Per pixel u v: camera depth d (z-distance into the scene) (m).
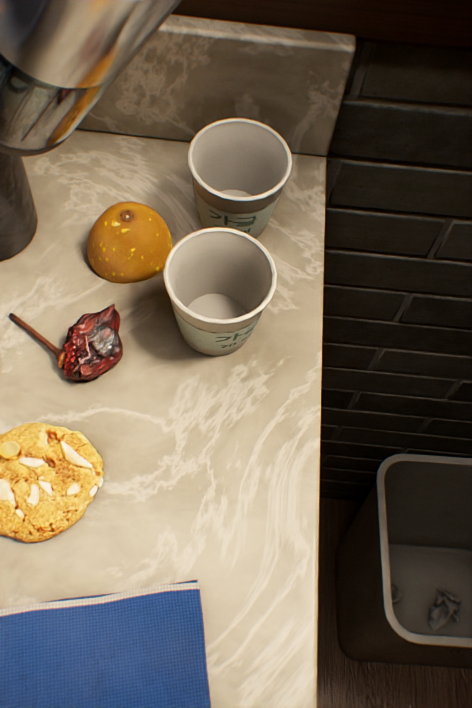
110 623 0.372
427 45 0.453
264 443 0.426
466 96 0.493
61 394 0.431
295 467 0.421
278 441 0.428
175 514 0.405
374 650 1.001
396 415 0.950
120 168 0.506
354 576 1.046
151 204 0.495
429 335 0.767
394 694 1.140
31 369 0.436
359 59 0.475
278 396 0.440
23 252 0.471
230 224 0.460
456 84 0.485
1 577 0.385
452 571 1.222
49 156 0.506
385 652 0.999
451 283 0.681
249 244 0.422
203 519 0.405
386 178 0.565
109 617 0.373
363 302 0.720
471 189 0.570
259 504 0.411
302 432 0.431
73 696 0.356
